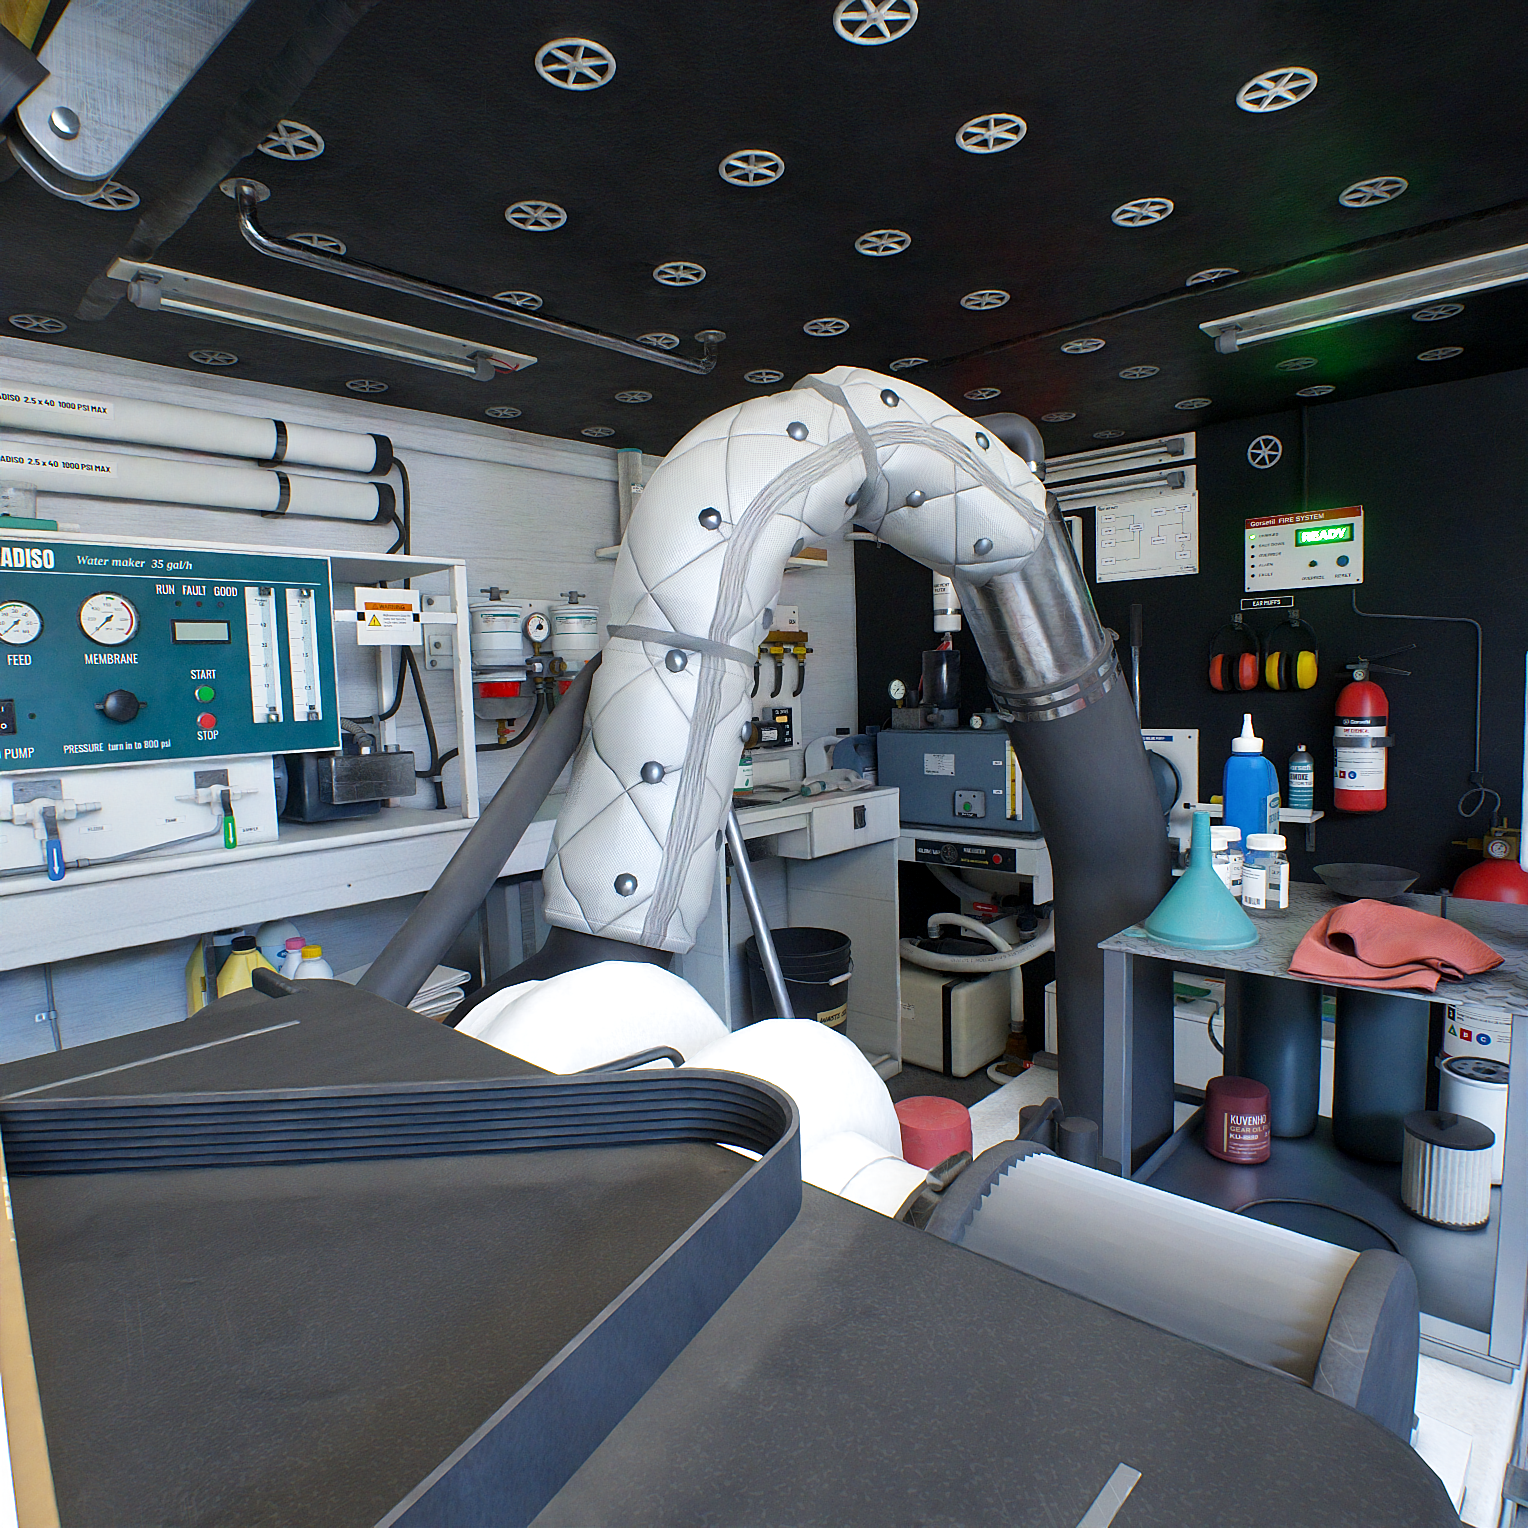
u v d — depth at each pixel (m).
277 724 1.566
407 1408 0.208
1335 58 0.953
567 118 1.035
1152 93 1.019
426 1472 0.189
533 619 2.186
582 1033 0.607
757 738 2.799
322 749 1.625
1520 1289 0.834
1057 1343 0.222
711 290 1.525
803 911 3.027
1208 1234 0.387
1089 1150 0.899
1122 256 1.440
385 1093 0.320
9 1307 0.211
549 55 0.937
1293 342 1.827
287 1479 0.188
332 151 1.085
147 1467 0.190
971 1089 2.692
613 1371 0.201
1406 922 0.990
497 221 1.268
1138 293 1.580
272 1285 0.253
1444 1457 0.658
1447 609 2.133
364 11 0.851
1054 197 1.247
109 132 0.426
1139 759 1.201
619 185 1.188
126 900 1.385
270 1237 0.277
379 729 2.075
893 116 1.054
